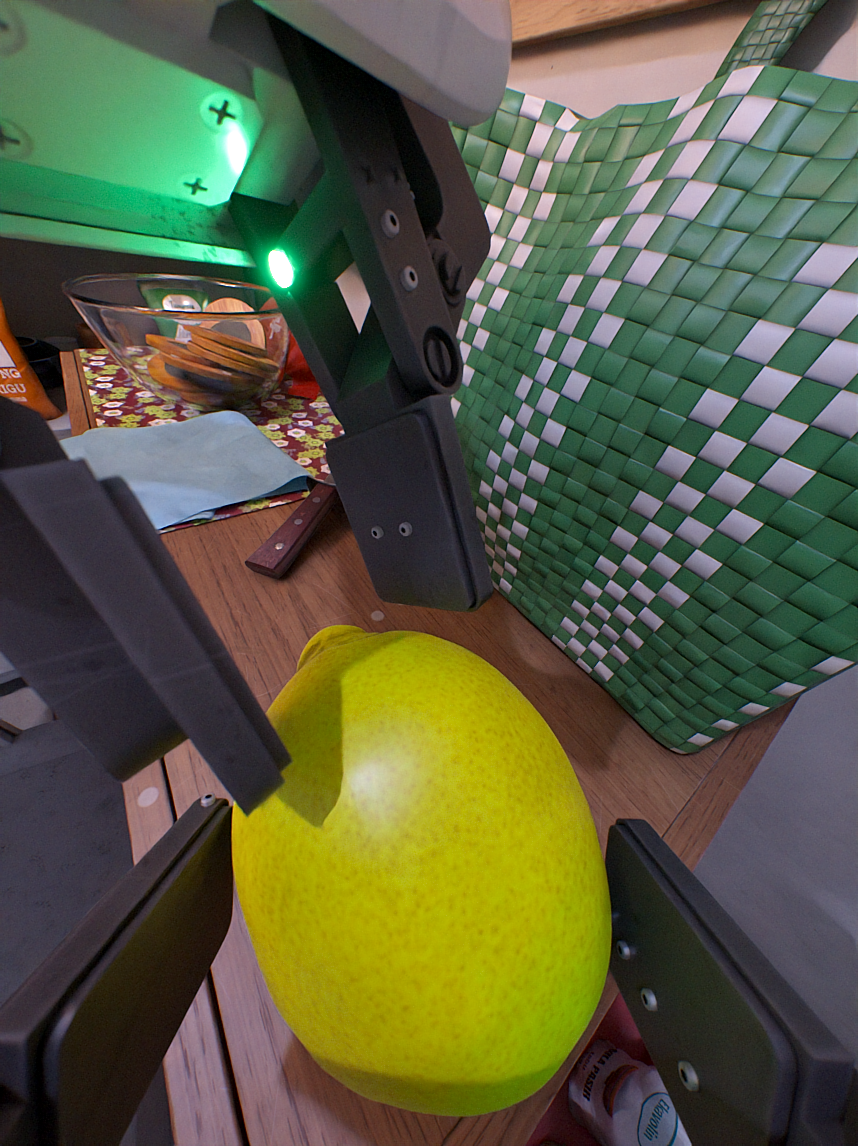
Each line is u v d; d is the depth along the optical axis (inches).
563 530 8.44
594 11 10.94
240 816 2.55
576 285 6.81
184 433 15.77
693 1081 2.05
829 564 5.12
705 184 5.35
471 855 2.09
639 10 10.20
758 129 4.99
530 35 12.41
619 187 6.49
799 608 5.55
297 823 2.18
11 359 24.41
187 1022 5.22
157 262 35.29
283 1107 4.78
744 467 5.44
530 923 2.07
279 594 10.95
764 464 5.26
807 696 13.21
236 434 16.06
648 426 6.17
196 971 2.55
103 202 2.03
